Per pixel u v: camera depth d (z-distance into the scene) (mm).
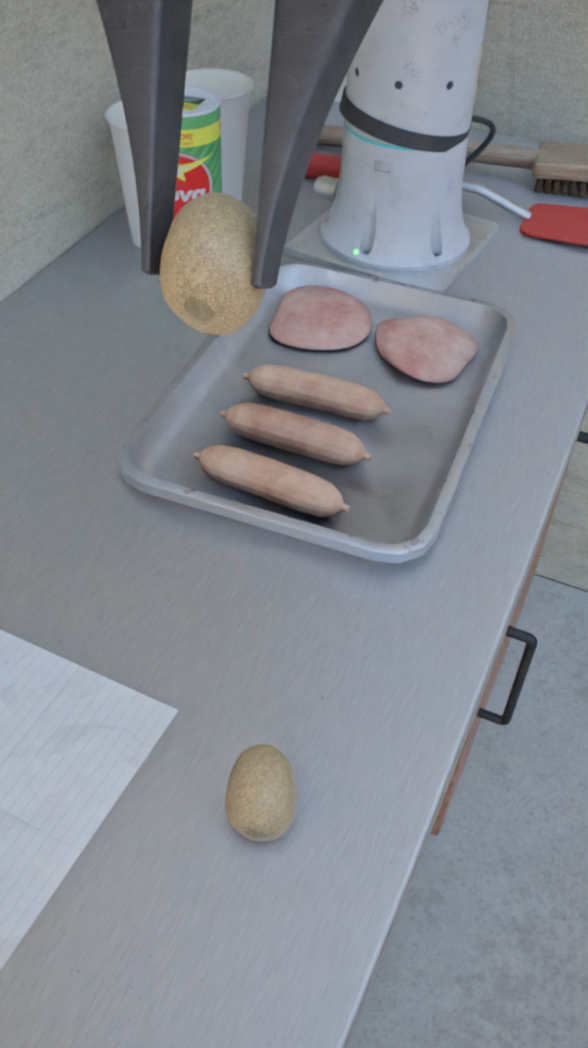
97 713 582
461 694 599
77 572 665
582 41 1211
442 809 1205
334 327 862
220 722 580
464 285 953
